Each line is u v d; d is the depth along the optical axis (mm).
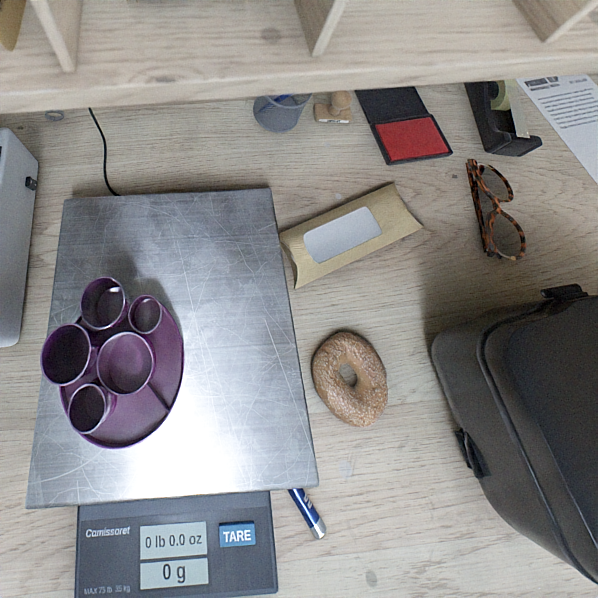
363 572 414
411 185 643
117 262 531
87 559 400
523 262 580
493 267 576
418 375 505
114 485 413
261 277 522
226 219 563
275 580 399
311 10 211
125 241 546
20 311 525
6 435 472
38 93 205
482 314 517
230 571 399
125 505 416
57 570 414
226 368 468
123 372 460
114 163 661
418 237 598
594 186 643
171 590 394
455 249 589
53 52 217
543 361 376
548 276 569
